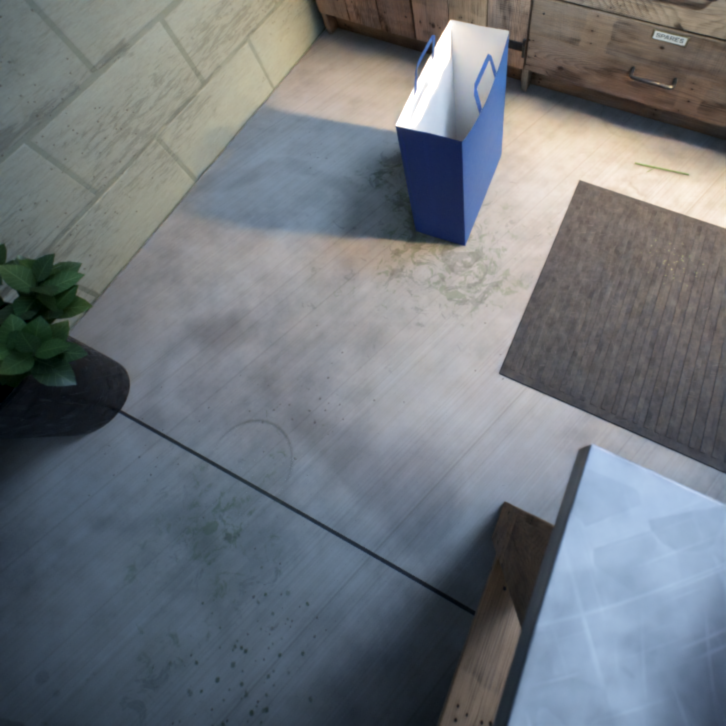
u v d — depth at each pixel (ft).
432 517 3.157
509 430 3.387
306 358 3.690
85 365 3.167
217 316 3.882
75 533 3.213
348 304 3.882
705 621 0.526
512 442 3.349
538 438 3.354
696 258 3.923
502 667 2.238
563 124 4.654
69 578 3.100
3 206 3.125
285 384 3.604
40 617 3.017
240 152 4.665
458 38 3.483
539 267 3.962
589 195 4.249
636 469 0.596
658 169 4.363
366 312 3.844
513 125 4.674
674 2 3.434
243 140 4.735
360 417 3.471
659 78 4.003
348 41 5.337
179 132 4.133
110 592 3.054
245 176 4.527
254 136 4.753
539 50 4.283
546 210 4.212
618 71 4.115
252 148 4.682
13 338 2.367
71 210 3.526
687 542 0.559
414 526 3.138
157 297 3.983
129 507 3.267
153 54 3.666
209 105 4.324
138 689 2.835
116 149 3.669
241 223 4.286
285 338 3.772
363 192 4.384
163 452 3.418
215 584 3.042
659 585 0.541
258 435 3.443
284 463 3.349
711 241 3.989
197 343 3.783
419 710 2.728
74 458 3.429
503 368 3.578
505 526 2.444
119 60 3.451
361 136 4.692
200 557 3.113
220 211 4.355
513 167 4.441
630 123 4.625
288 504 3.229
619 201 4.201
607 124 4.631
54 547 3.183
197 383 3.636
